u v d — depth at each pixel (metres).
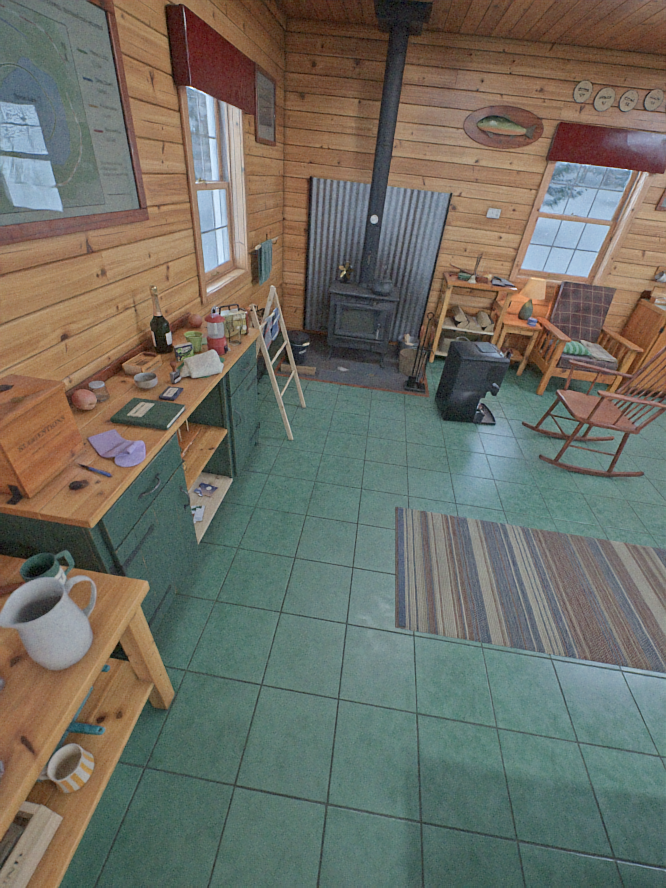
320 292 4.418
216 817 1.188
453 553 2.129
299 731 1.393
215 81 2.023
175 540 1.601
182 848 1.127
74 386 1.480
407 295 4.311
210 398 2.011
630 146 3.294
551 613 1.879
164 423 1.386
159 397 1.548
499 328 4.039
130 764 1.273
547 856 1.184
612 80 3.139
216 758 1.307
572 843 1.213
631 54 3.027
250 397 2.369
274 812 1.210
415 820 1.226
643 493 2.745
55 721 0.772
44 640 0.777
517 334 4.440
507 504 2.512
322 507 2.333
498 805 1.274
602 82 3.154
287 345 2.954
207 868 1.099
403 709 1.483
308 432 2.978
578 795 1.314
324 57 3.287
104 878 1.064
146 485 1.305
